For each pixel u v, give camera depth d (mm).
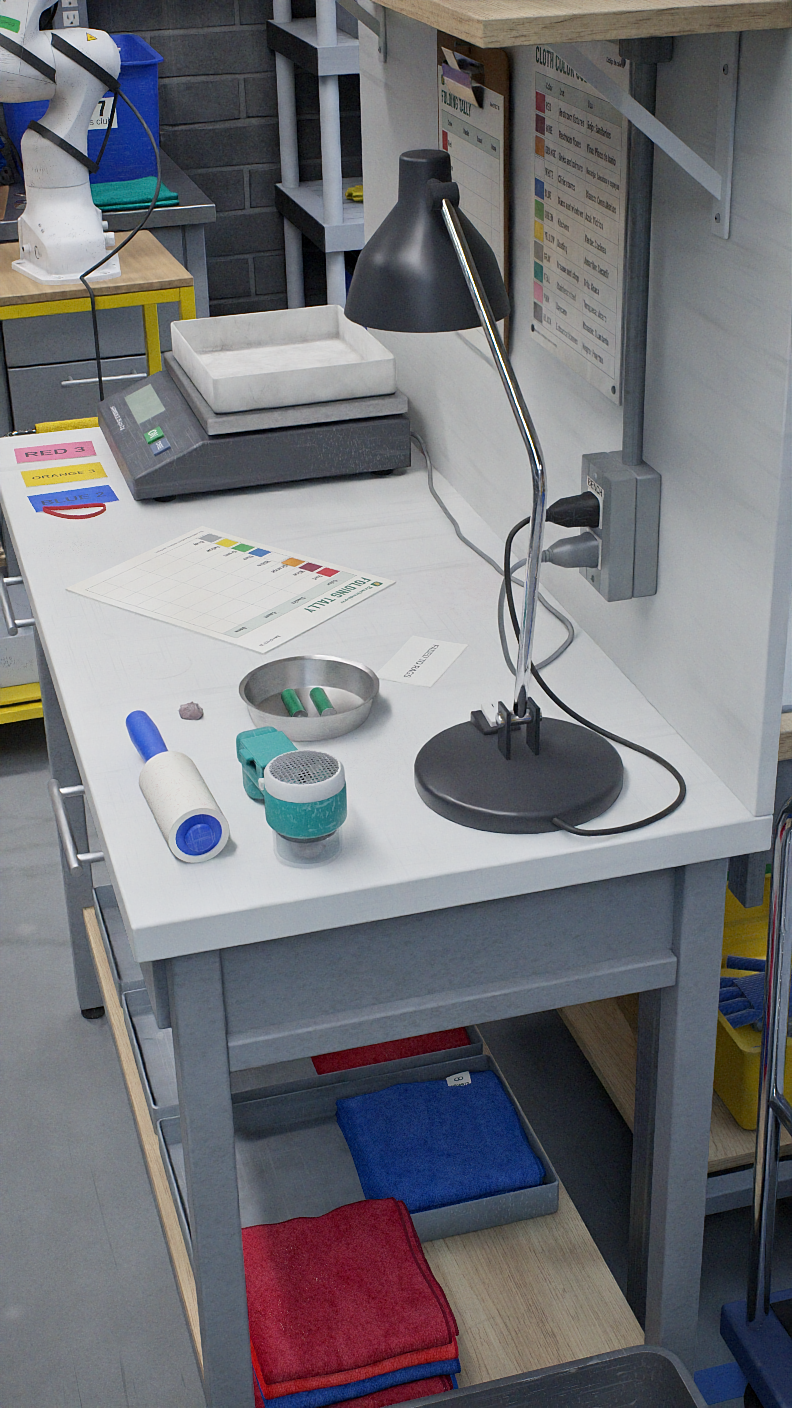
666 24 1284
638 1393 1759
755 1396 2093
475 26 1262
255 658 1870
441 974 1604
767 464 1456
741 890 1671
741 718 1571
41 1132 2620
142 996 2501
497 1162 2179
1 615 3566
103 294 3199
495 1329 2011
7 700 3474
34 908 3125
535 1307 2038
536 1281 2072
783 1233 2412
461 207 2059
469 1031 2432
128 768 1675
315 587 2018
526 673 1575
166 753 1593
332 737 1713
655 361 1635
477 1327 2014
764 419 1450
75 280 3210
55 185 3230
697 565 1612
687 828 1563
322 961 1564
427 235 1626
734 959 2544
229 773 1663
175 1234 2150
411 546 2120
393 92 2279
